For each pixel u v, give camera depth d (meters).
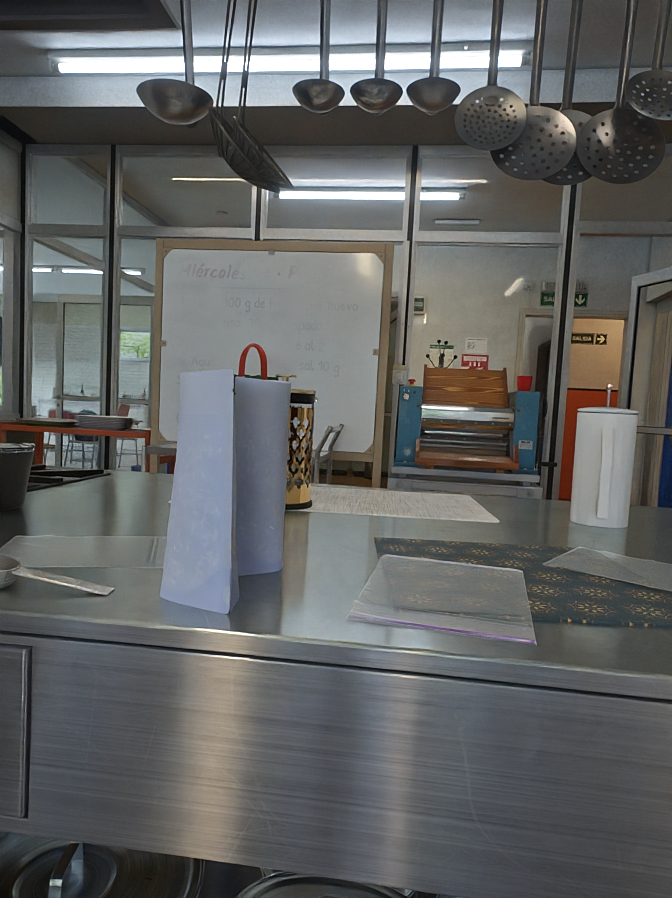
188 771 0.493
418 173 3.788
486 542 0.862
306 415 1.036
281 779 0.483
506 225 5.803
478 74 3.235
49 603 0.522
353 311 3.322
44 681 0.504
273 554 0.653
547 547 0.839
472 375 3.700
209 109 1.039
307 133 3.695
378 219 5.813
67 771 0.506
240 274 3.387
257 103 3.389
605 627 0.534
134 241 7.126
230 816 0.491
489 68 1.042
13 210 4.067
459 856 0.469
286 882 0.891
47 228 4.114
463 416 3.302
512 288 6.062
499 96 1.043
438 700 0.463
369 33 2.962
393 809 0.473
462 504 1.199
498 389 3.610
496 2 1.026
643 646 0.494
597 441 1.031
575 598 0.607
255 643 0.476
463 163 4.422
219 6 2.824
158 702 0.492
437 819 0.470
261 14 2.864
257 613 0.522
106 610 0.512
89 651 0.497
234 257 3.385
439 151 3.766
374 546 0.800
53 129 3.844
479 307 6.114
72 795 0.507
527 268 6.032
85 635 0.494
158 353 3.480
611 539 0.933
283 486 0.674
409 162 3.790
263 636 0.476
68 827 0.509
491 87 1.043
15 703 0.504
